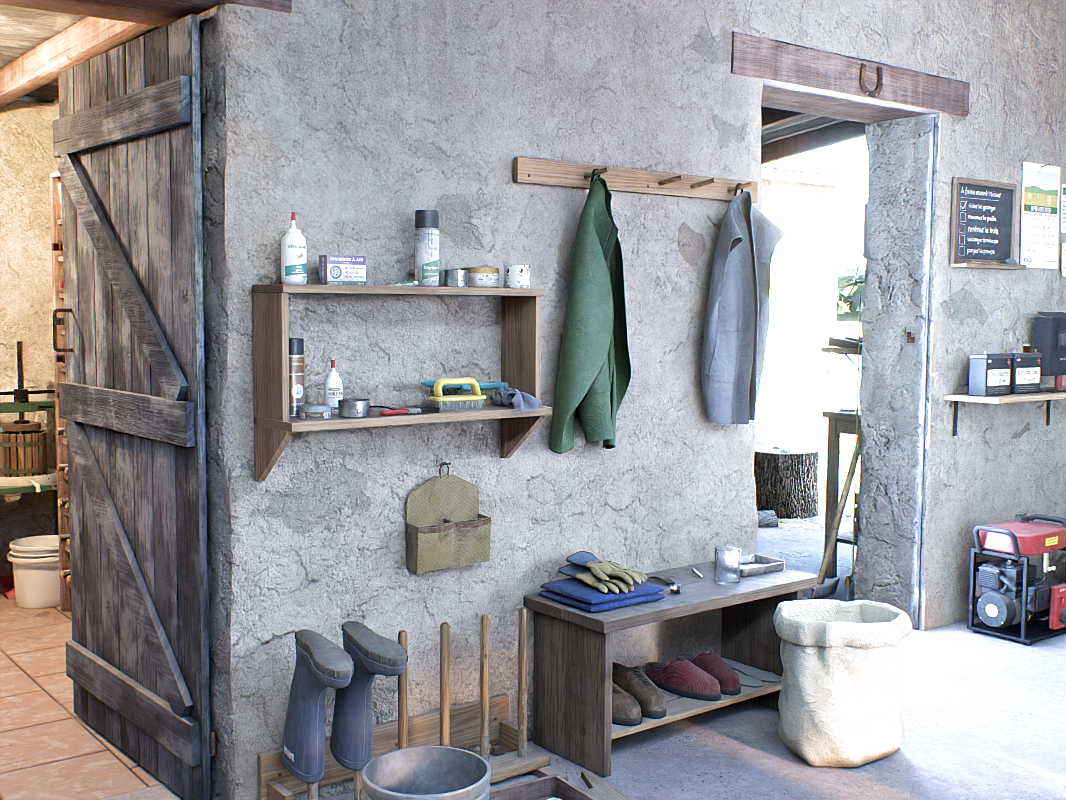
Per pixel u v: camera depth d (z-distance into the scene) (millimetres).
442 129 3169
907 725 3652
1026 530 4562
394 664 2756
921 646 4504
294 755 2834
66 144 3433
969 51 4653
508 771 3165
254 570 2915
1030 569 4616
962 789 3168
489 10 3240
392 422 2877
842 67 4160
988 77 4746
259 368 2839
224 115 2802
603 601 3242
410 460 3172
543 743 3437
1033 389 4797
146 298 3084
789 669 3373
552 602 3348
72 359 3546
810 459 7216
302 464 2971
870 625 3284
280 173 2887
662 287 3707
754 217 3794
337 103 2967
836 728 3260
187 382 2907
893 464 4792
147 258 3067
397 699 3198
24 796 3082
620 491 3648
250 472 2886
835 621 3558
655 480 3741
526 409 3123
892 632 3306
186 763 3017
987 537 4617
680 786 3175
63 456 4882
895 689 3370
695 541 3866
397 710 3196
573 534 3546
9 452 5187
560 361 3392
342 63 2964
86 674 3503
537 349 3203
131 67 3093
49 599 4983
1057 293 5185
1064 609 4608
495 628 3389
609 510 3627
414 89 3104
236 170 2816
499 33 3262
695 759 3366
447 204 3194
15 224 5474
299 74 2894
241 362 2860
